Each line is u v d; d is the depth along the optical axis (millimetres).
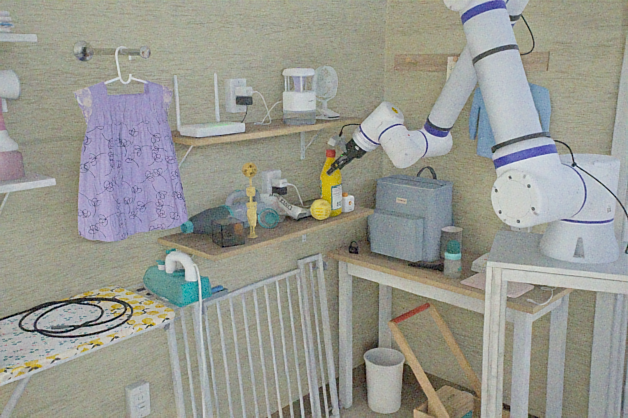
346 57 2722
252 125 2298
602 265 1815
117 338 1692
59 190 1921
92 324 1728
